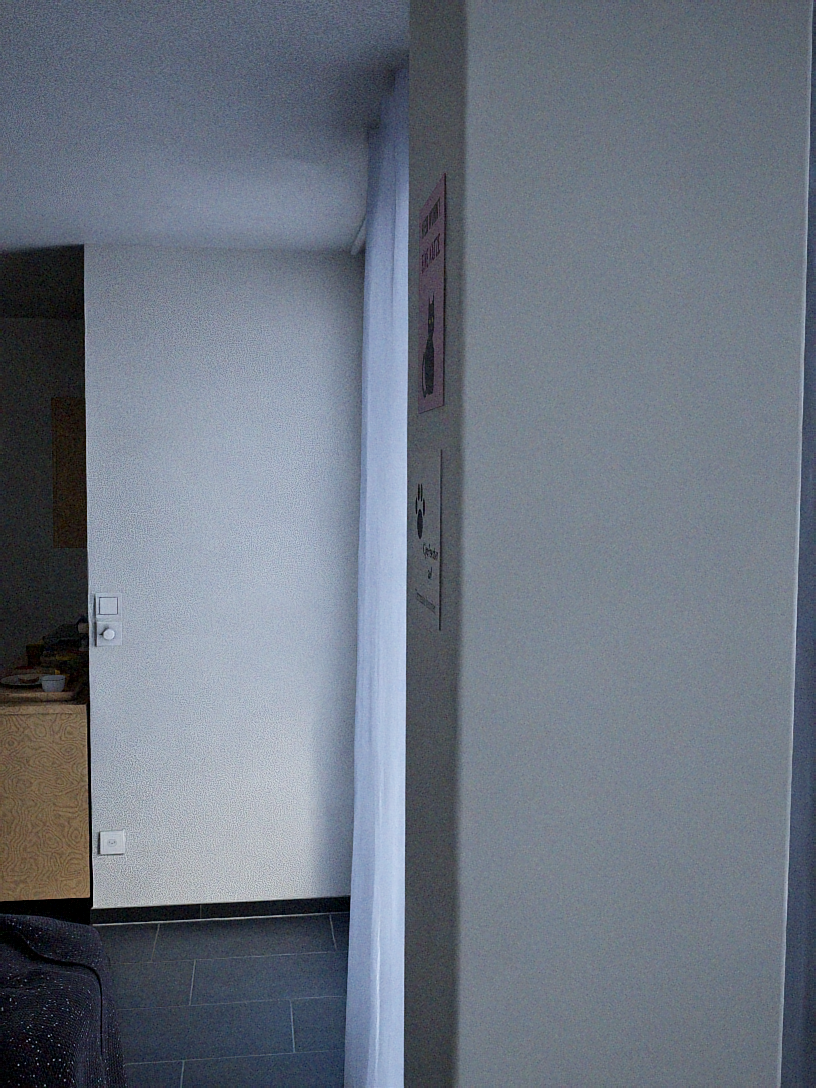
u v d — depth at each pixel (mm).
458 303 456
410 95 593
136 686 3755
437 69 505
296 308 3748
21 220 3294
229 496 3758
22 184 2875
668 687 478
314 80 2099
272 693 3825
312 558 3814
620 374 465
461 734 466
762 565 481
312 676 3842
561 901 477
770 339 474
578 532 467
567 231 458
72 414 4633
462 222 452
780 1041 498
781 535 481
